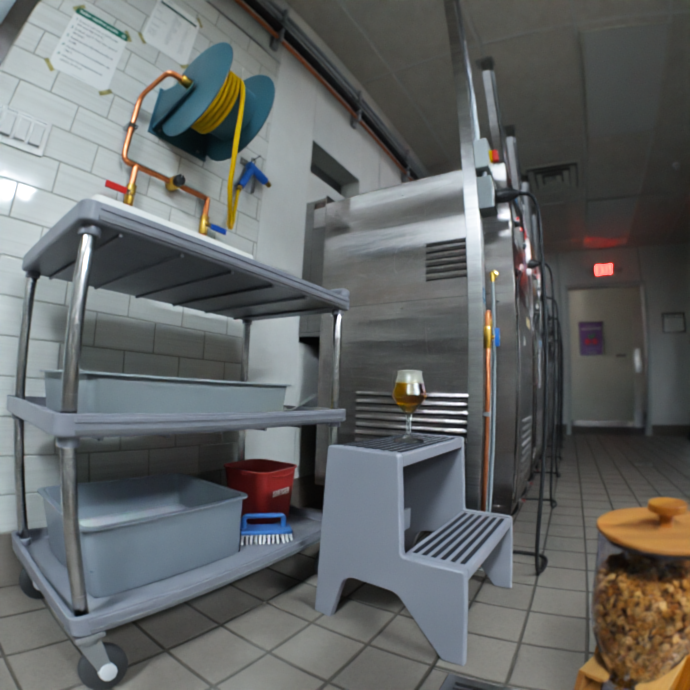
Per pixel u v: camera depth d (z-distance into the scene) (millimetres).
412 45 1996
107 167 985
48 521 673
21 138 735
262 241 1585
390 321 1531
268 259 1617
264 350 1588
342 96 2098
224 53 960
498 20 1712
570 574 992
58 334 884
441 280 1432
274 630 756
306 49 1743
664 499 382
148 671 544
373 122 2527
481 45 1932
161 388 690
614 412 6035
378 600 920
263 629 756
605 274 4847
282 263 1695
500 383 1278
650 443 3649
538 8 1566
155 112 1105
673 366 4279
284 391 998
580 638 665
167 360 1191
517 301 1292
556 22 1634
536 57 1944
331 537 853
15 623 550
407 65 2179
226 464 1136
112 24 908
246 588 944
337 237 1718
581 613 768
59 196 866
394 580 746
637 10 1368
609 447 3566
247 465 1223
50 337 864
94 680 444
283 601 893
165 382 697
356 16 1791
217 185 1368
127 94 1009
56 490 729
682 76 1718
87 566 548
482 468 1162
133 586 611
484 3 1609
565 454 3278
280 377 1668
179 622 734
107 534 579
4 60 647
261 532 929
